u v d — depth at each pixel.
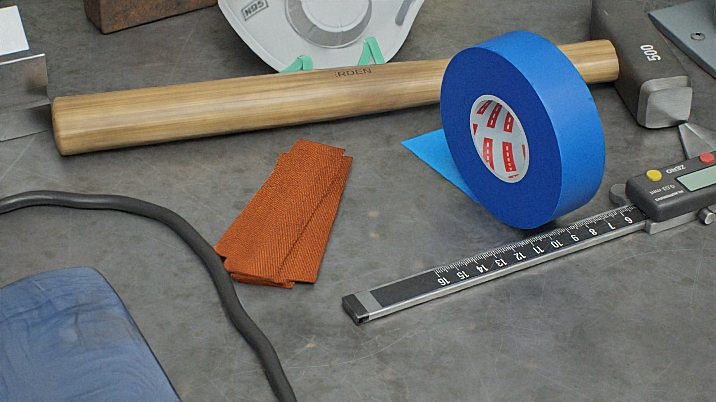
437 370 0.724
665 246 0.793
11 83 0.844
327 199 0.817
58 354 0.721
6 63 0.836
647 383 0.718
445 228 0.803
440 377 0.720
